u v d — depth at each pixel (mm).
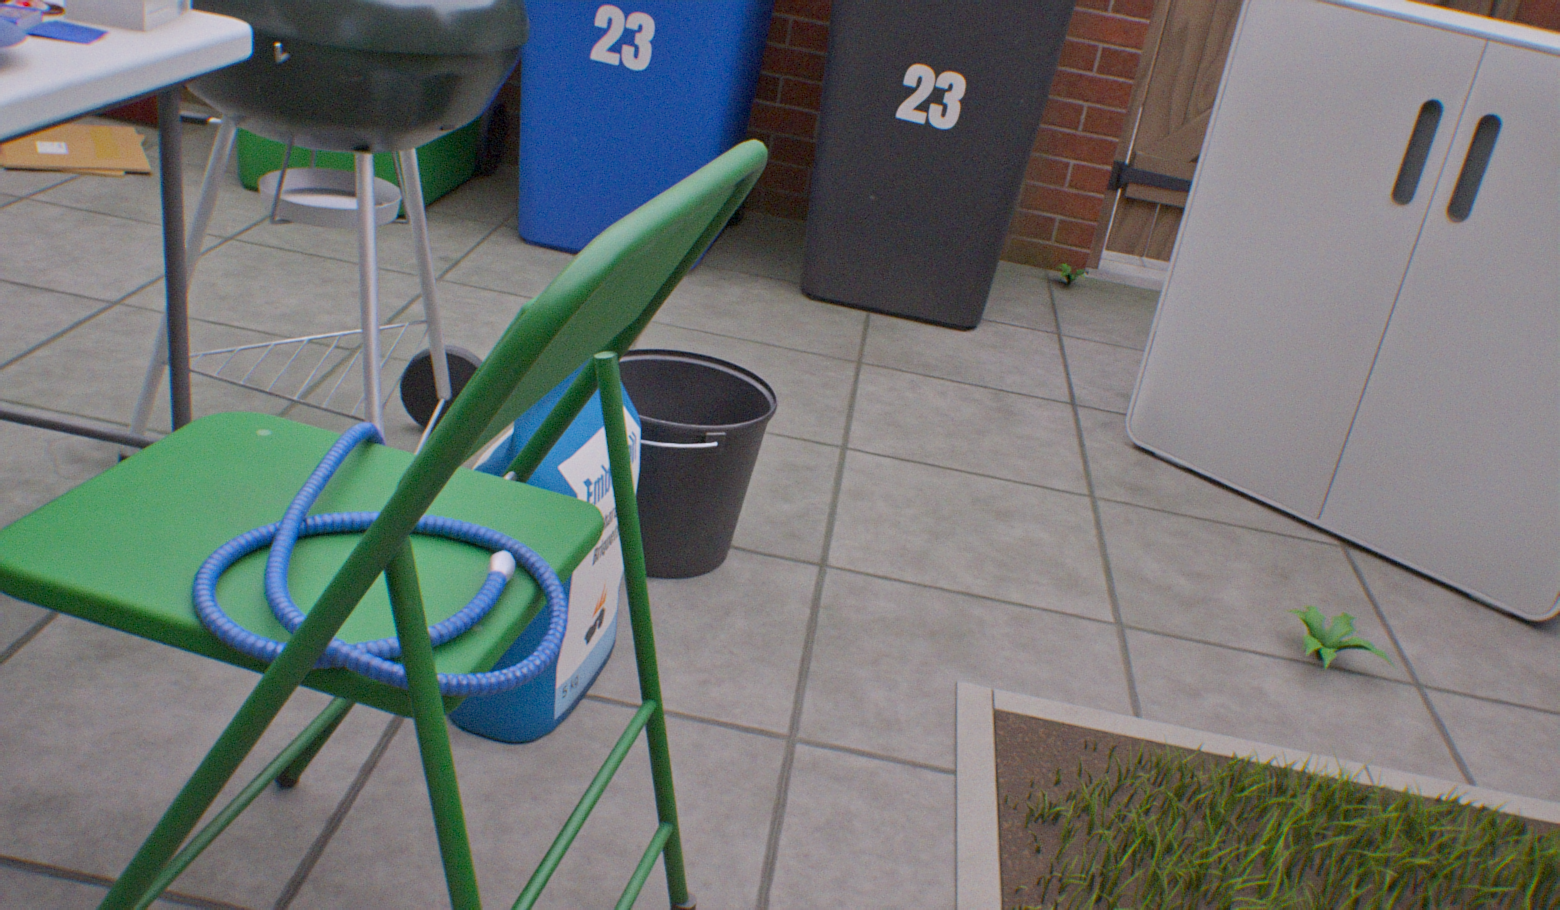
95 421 2200
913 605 2104
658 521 2002
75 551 1049
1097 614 2172
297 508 1099
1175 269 2667
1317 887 1655
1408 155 2365
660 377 2171
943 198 3152
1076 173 3782
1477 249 2310
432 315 2205
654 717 1343
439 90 1739
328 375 2494
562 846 1138
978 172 3116
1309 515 2587
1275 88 2476
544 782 1604
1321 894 1644
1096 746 1828
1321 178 2454
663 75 3106
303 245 3076
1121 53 3654
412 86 1709
